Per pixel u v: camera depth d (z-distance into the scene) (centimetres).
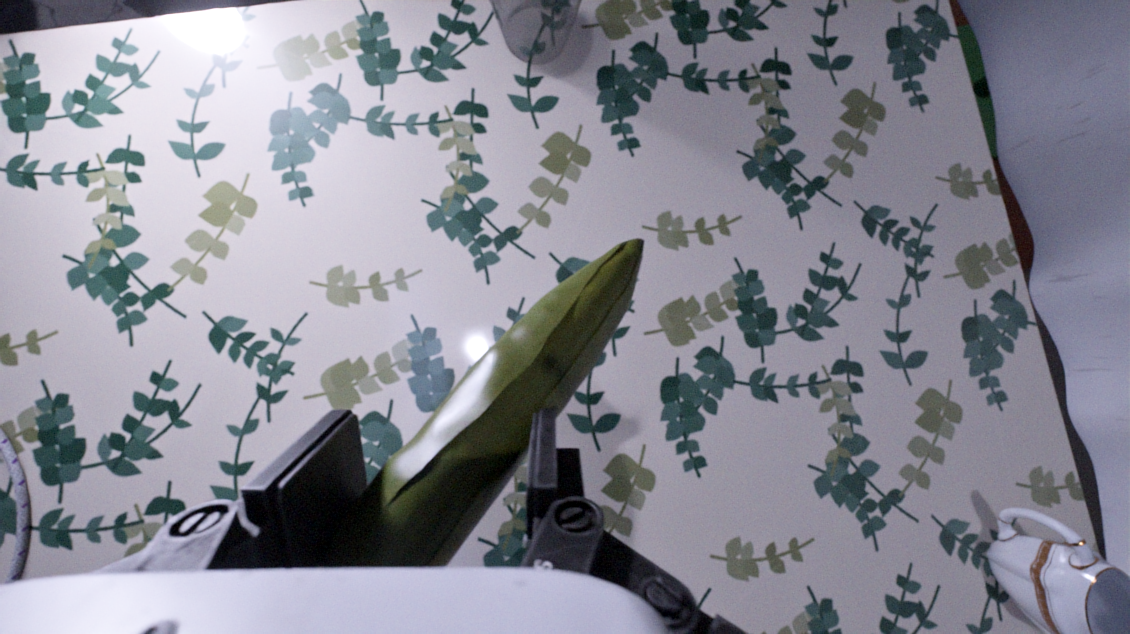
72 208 32.7
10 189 32.5
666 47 37.2
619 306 15.6
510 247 34.7
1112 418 33.9
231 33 34.7
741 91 37.3
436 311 33.8
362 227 34.0
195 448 31.8
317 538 10.4
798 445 34.9
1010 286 37.4
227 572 5.3
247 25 34.9
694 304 35.3
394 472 11.5
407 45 35.6
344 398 32.8
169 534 7.9
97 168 33.1
